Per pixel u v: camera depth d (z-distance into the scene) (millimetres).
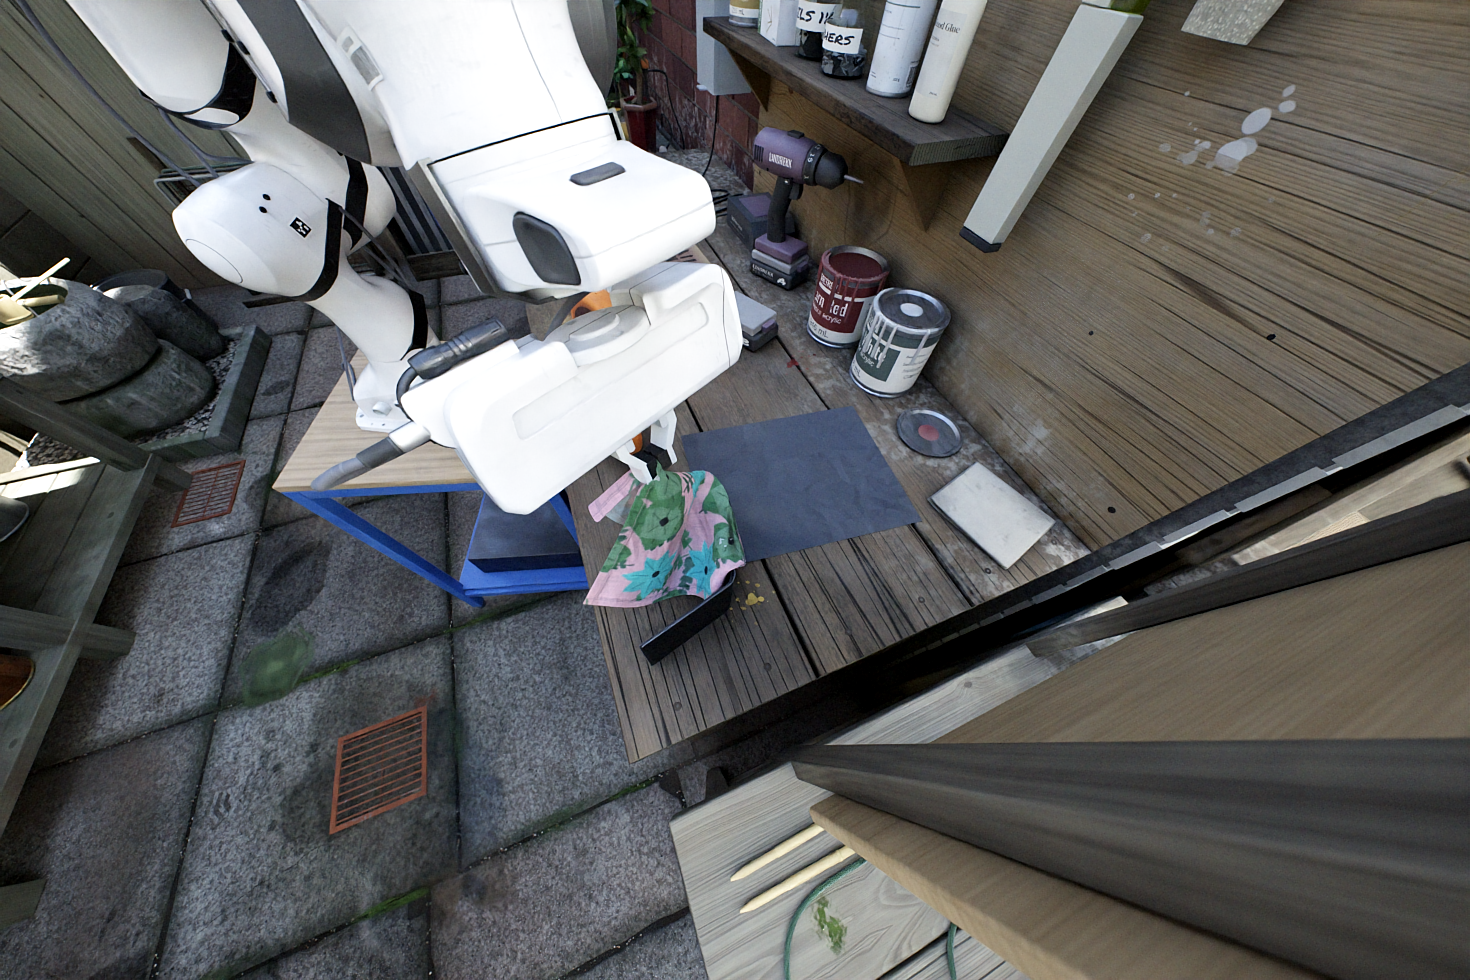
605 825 1008
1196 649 233
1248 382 341
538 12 134
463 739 1095
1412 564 207
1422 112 244
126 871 932
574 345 214
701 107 1242
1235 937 67
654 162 158
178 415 1547
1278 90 287
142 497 1326
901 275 653
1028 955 88
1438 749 61
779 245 761
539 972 871
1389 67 249
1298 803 64
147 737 1072
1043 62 405
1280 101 288
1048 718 233
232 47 388
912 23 452
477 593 1177
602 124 161
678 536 373
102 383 1378
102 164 1719
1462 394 282
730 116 1099
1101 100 374
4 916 853
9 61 1470
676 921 922
